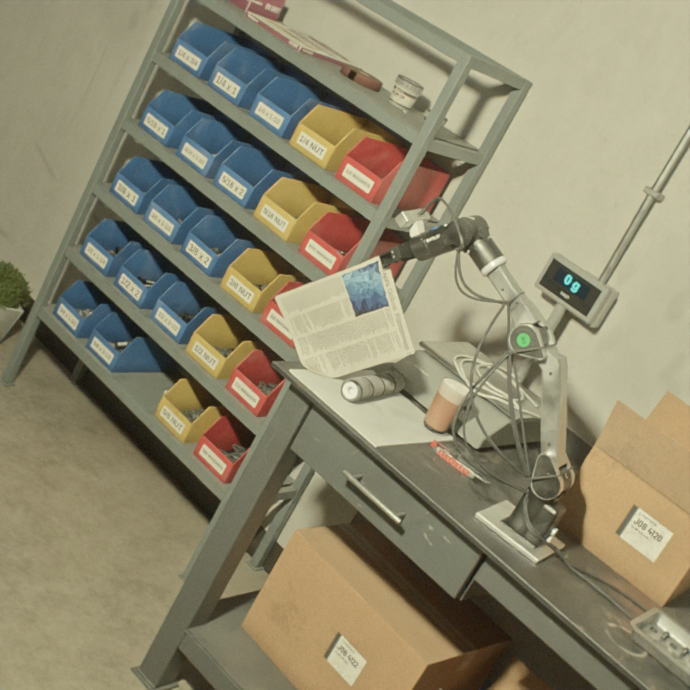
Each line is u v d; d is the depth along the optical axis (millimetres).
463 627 2739
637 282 2880
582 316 2858
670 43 2844
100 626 2915
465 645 2669
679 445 2327
